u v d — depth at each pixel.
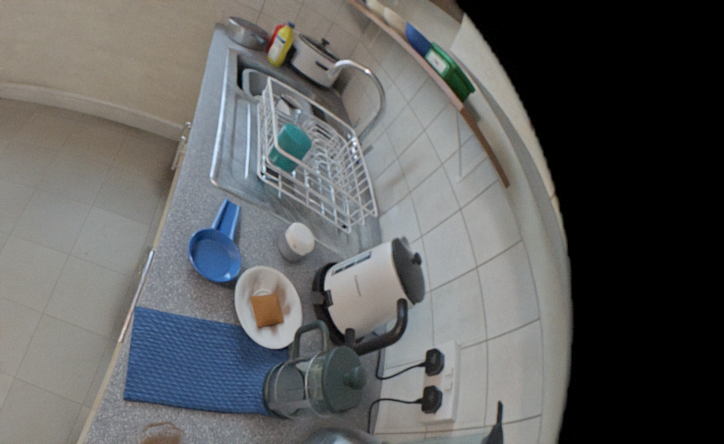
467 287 0.230
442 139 0.242
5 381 1.378
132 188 1.618
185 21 0.916
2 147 1.710
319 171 0.598
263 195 0.568
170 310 0.504
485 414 0.135
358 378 0.269
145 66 1.285
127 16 1.004
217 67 0.704
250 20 0.744
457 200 0.241
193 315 0.501
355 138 0.497
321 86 0.707
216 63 0.712
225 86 0.667
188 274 0.519
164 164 1.666
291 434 0.445
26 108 1.806
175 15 0.904
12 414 1.342
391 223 0.507
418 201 0.386
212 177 0.569
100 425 0.462
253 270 0.500
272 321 0.482
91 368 1.388
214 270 0.514
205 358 0.481
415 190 0.393
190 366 0.479
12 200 1.605
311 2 0.471
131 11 0.967
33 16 1.136
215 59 0.721
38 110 1.797
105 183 1.626
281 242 0.519
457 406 0.214
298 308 0.482
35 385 1.373
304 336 0.489
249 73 0.764
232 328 0.493
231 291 0.511
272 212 0.551
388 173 0.506
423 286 0.280
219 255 0.522
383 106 0.380
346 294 0.416
